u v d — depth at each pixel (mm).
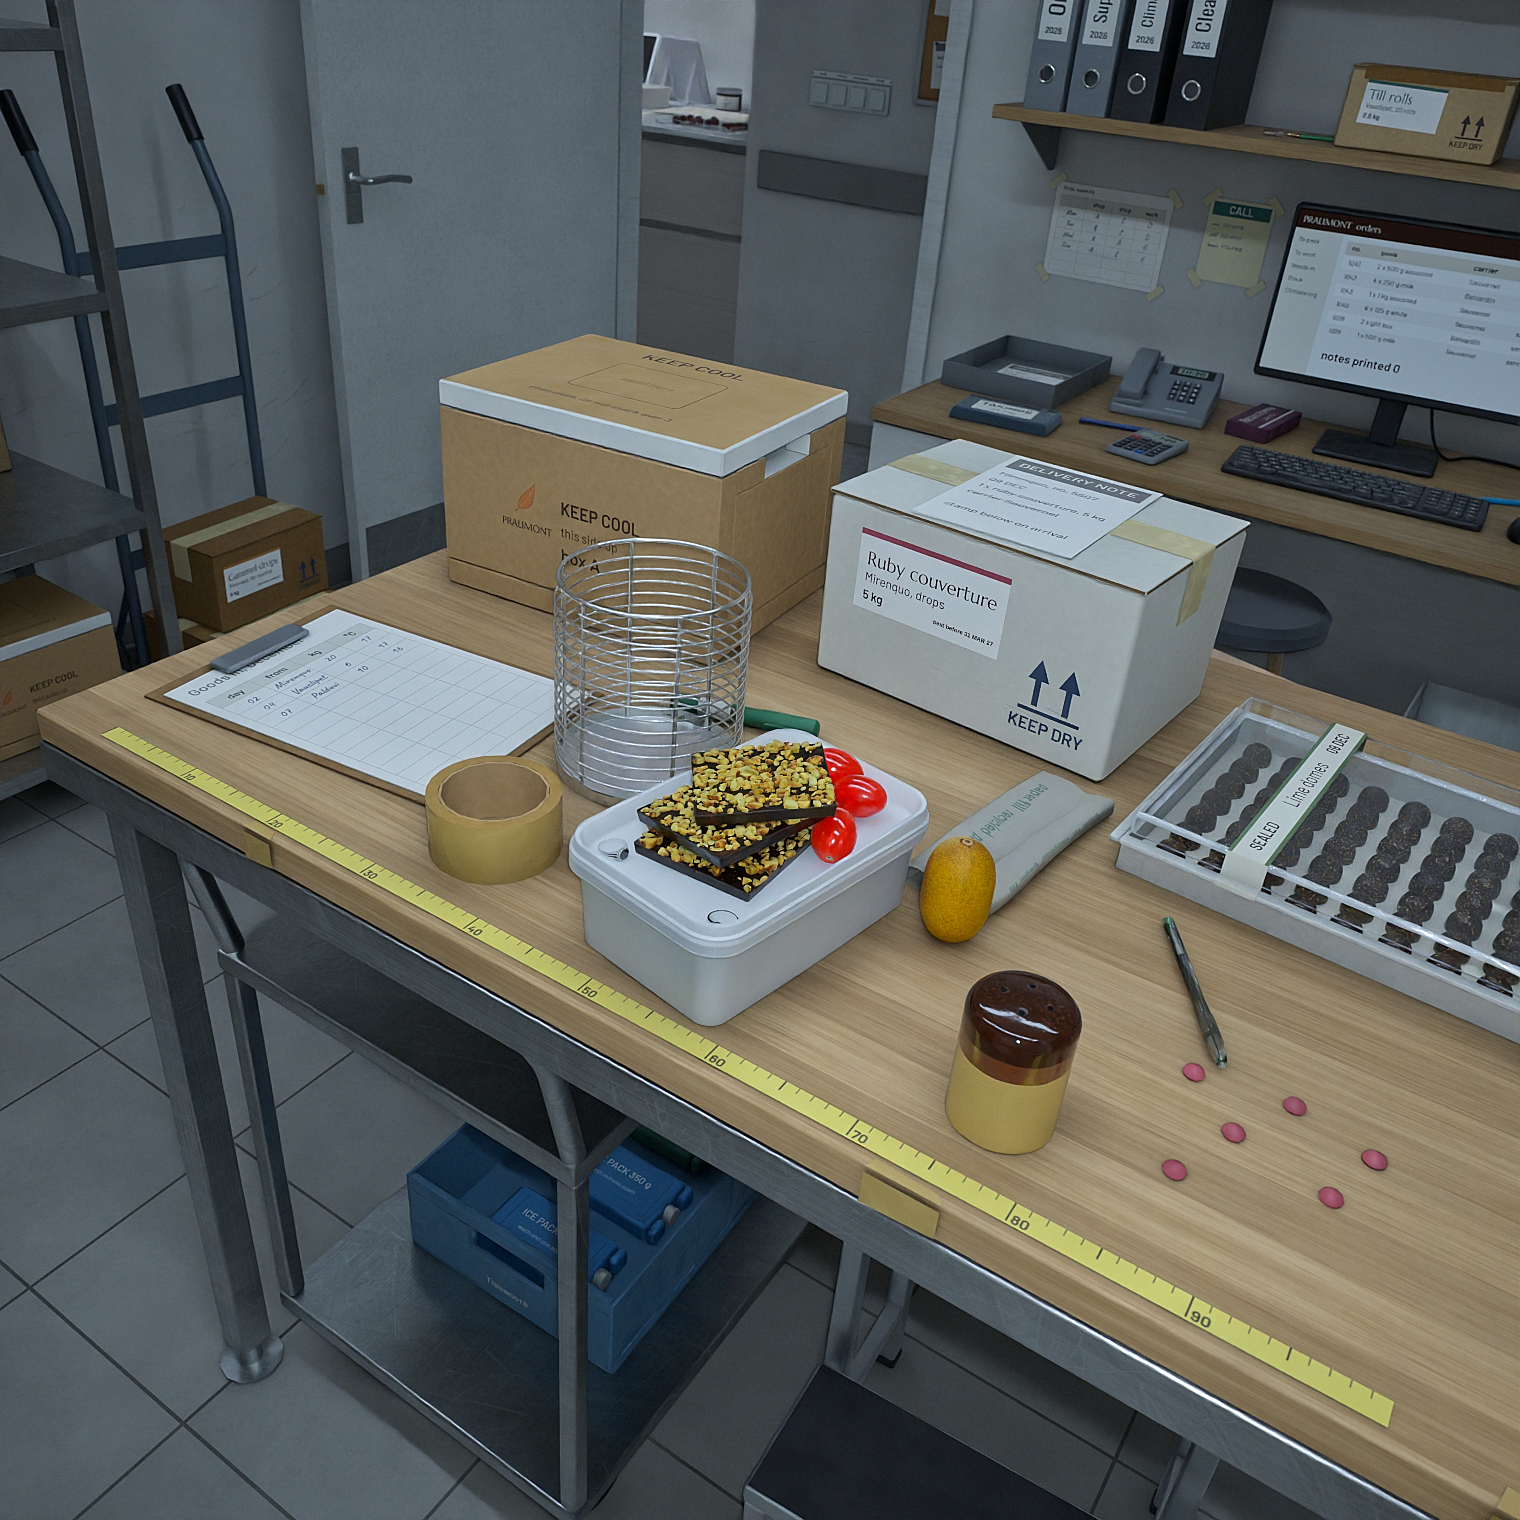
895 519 1133
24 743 2356
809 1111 768
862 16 4135
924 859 966
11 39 1886
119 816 1076
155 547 2370
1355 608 2786
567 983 847
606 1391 1418
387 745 1073
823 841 851
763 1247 1592
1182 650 1145
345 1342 1447
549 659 1230
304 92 2871
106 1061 1958
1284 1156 765
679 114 5278
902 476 1199
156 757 1039
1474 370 2399
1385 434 2551
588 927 871
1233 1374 648
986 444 2477
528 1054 880
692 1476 1486
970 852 877
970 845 880
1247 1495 1511
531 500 1259
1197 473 2365
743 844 819
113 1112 1876
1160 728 1186
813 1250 1760
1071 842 1016
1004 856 981
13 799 2511
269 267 2947
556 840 953
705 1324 1496
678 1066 797
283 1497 1433
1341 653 2899
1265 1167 756
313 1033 2039
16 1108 1869
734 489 1168
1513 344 2352
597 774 1064
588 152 3318
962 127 2897
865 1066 804
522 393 1234
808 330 4690
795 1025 830
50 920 2220
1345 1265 701
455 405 1257
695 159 4868
